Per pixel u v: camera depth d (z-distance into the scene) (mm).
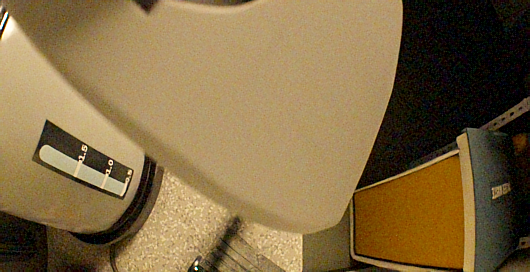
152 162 231
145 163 218
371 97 53
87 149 130
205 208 240
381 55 52
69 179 118
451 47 1565
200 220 236
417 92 1368
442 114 1345
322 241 1089
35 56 77
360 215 1042
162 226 231
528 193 468
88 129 130
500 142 403
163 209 236
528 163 490
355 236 1074
